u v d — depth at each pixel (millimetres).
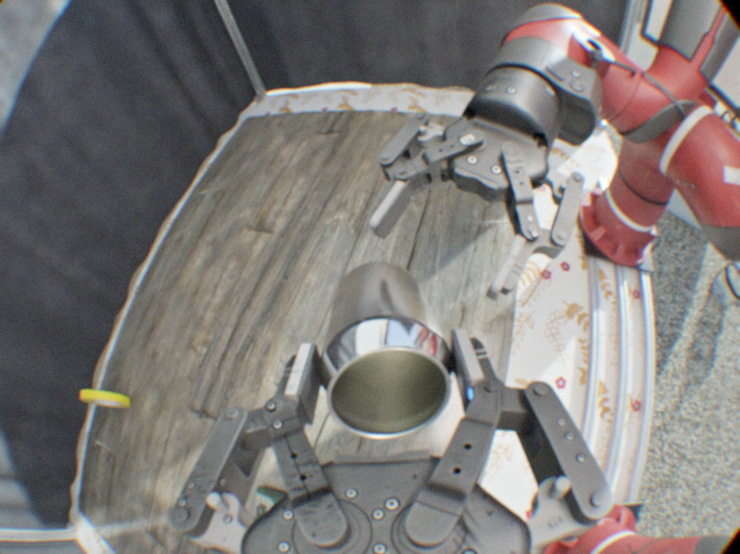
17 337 366
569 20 164
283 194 739
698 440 730
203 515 66
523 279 527
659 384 983
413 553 53
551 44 163
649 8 157
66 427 481
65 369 507
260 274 639
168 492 441
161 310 651
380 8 655
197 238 734
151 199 735
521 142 177
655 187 324
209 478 78
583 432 364
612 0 339
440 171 215
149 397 549
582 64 172
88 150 491
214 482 77
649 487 751
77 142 451
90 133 477
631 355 409
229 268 664
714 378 836
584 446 66
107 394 462
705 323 999
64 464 433
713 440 672
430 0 580
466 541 53
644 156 292
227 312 611
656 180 313
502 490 370
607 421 372
